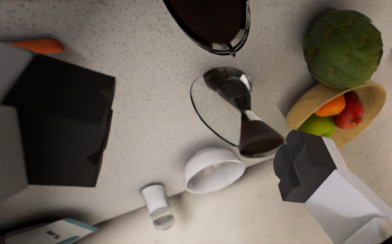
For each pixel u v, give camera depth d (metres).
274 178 0.626
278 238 0.563
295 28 0.326
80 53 0.232
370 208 0.069
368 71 0.311
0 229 0.373
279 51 0.345
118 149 0.348
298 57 0.374
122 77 0.267
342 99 0.433
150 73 0.278
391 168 0.723
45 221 0.403
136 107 0.306
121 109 0.298
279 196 0.608
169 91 0.310
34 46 0.207
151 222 0.518
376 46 0.299
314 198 0.079
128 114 0.308
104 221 0.501
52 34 0.213
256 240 0.550
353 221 0.073
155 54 0.264
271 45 0.330
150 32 0.244
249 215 0.571
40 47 0.209
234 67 0.329
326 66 0.305
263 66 0.354
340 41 0.286
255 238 0.551
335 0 0.321
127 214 0.515
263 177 0.620
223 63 0.315
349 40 0.286
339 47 0.287
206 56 0.295
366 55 0.294
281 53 0.350
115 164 0.369
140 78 0.277
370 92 0.507
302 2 0.299
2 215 0.352
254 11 0.278
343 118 0.475
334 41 0.288
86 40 0.226
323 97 0.390
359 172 0.692
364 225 0.066
